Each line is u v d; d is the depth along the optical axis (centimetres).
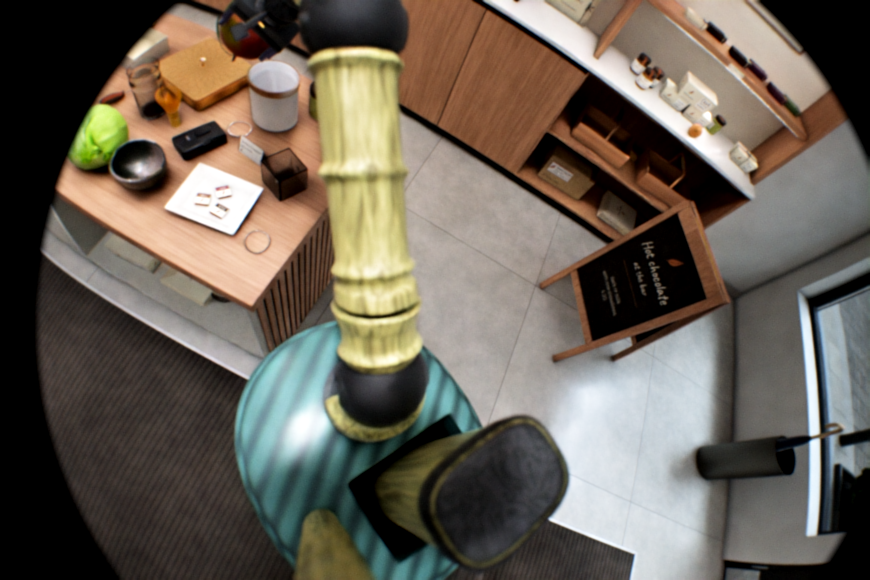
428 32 174.9
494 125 207.1
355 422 47.0
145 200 76.7
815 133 153.3
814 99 158.5
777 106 153.0
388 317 39.7
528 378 192.2
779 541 174.0
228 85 90.6
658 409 218.6
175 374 133.8
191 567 114.2
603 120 211.0
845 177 182.6
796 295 238.9
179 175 81.6
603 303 180.4
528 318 205.6
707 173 220.5
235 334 136.2
